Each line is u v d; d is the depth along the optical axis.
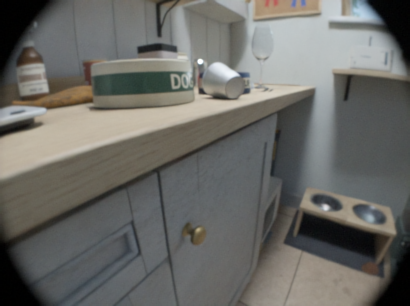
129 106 0.281
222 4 0.894
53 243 0.142
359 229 1.154
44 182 0.106
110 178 0.145
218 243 0.447
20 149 0.123
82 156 0.124
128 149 0.153
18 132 0.175
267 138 0.572
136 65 0.265
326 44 1.037
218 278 0.502
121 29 0.696
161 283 0.278
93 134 0.154
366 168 1.120
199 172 0.302
